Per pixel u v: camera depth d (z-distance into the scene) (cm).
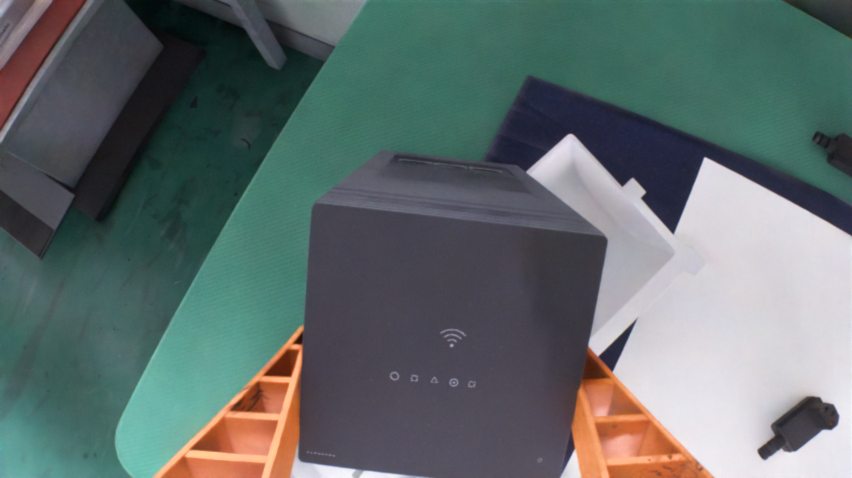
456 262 15.2
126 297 147.2
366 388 16.0
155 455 48.9
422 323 15.6
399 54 56.7
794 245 49.0
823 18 62.2
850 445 44.1
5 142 62.2
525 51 55.7
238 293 52.0
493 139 53.7
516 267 15.2
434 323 15.6
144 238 150.9
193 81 161.5
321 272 15.3
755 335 47.4
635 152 52.3
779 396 45.9
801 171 50.8
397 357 15.8
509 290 15.4
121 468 136.1
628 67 54.6
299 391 16.4
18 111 62.3
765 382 46.3
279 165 54.7
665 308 48.6
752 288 48.4
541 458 16.4
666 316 48.5
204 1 158.7
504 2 57.3
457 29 56.9
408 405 16.1
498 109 54.4
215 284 52.4
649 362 47.7
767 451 44.3
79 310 147.4
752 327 47.6
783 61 53.7
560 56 55.3
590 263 15.2
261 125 156.1
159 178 154.8
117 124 157.0
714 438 45.6
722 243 49.6
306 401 16.1
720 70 53.9
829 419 41.5
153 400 50.2
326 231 15.1
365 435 16.3
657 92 53.7
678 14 55.7
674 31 55.2
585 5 56.6
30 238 145.6
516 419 16.1
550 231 15.0
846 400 45.1
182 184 153.8
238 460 13.6
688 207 50.6
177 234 150.4
